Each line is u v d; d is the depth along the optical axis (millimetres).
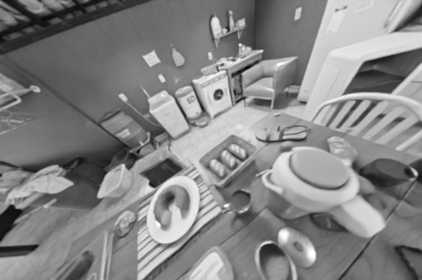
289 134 503
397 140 969
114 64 1539
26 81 1238
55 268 1152
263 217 354
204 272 265
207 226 388
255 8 1998
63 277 331
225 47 2159
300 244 262
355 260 238
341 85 873
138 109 2031
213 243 348
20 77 1201
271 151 524
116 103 1810
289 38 1825
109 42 1398
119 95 1764
